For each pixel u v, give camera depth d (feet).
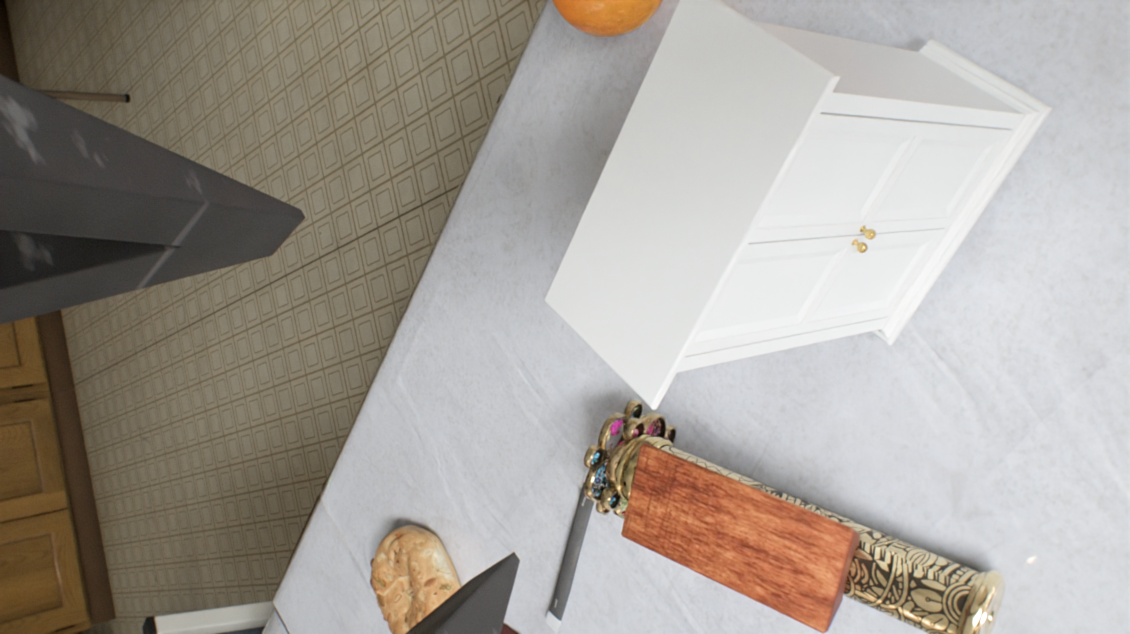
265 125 7.518
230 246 0.480
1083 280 1.292
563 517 2.034
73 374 10.980
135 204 0.409
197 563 9.140
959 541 1.444
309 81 7.027
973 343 1.402
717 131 0.974
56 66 10.458
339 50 6.727
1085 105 1.271
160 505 9.617
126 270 0.451
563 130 1.930
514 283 2.072
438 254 2.244
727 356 1.161
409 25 6.161
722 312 1.092
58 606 10.158
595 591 1.989
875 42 1.462
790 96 0.913
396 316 6.553
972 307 1.398
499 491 2.171
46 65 10.663
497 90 5.648
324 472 7.390
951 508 1.448
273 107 7.410
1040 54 1.303
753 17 1.605
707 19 0.970
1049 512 1.350
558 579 2.029
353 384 6.997
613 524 1.936
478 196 2.127
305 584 2.818
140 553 10.095
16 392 10.370
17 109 0.376
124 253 0.444
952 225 1.342
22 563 10.027
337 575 2.689
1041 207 1.320
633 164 1.054
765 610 1.699
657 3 1.650
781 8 1.567
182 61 8.390
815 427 1.596
